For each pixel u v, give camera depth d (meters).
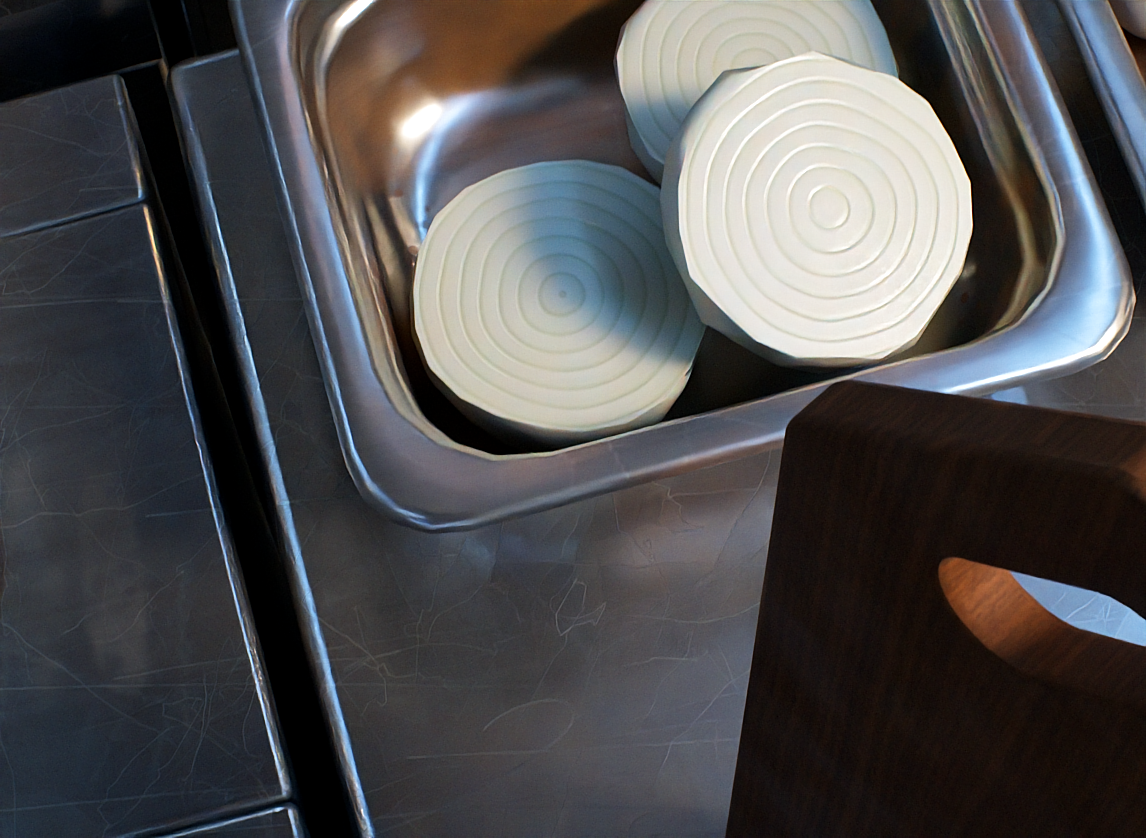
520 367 0.581
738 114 0.560
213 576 0.601
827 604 0.397
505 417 0.576
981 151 0.595
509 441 0.590
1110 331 0.555
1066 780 0.364
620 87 0.609
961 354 0.551
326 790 0.794
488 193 0.598
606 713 0.588
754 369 0.620
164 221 0.698
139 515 0.607
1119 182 0.641
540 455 0.544
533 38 0.641
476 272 0.590
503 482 0.540
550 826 0.577
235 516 0.666
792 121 0.563
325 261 0.560
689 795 0.580
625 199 0.597
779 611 0.419
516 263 0.591
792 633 0.422
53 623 0.597
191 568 0.602
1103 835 0.367
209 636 0.595
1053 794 0.372
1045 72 0.578
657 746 0.584
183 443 0.615
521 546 0.604
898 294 0.565
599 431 0.576
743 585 0.599
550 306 0.587
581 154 0.643
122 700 0.589
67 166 0.645
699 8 0.618
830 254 0.562
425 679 0.591
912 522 0.345
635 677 0.591
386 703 0.589
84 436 0.615
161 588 0.600
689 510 0.607
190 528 0.606
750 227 0.558
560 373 0.580
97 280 0.632
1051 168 0.569
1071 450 0.298
